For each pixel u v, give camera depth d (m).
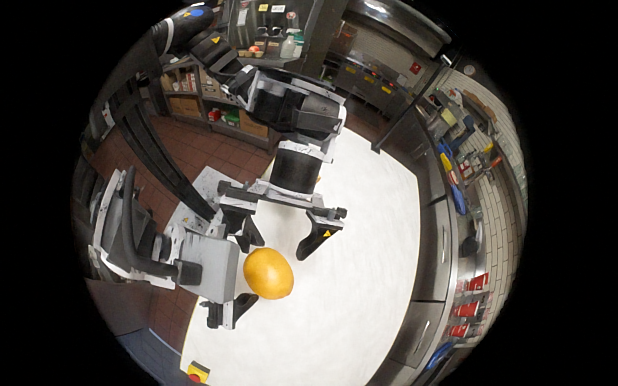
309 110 0.130
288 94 0.158
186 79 0.762
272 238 0.404
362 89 2.122
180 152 1.171
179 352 0.402
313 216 0.185
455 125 0.845
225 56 0.143
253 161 1.314
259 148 1.389
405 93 1.722
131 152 0.966
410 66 1.461
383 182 0.599
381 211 0.530
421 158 0.819
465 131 0.583
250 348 0.250
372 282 0.409
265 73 0.160
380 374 0.241
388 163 0.671
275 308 0.325
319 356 0.271
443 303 0.277
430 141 0.728
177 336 0.502
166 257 0.093
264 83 0.146
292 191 0.151
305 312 0.336
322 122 0.139
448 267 0.357
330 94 0.130
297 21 0.425
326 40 0.789
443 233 0.445
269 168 0.491
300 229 0.432
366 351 0.288
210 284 0.057
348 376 0.225
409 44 0.897
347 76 1.998
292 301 0.343
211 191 0.634
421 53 0.870
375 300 0.383
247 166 1.280
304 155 0.143
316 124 0.141
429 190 0.674
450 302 0.241
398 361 0.241
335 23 0.591
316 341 0.298
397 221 0.533
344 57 1.652
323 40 0.741
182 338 0.514
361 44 1.578
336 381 0.211
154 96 0.900
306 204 0.163
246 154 1.329
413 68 1.432
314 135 0.159
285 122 0.195
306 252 0.200
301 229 0.433
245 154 1.326
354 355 0.279
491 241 0.283
